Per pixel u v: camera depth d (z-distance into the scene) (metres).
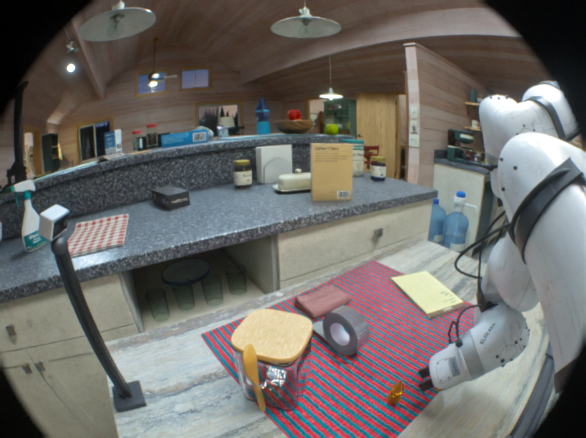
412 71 2.109
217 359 0.500
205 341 0.544
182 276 1.054
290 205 0.907
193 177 1.195
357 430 0.343
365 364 0.475
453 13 2.097
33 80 2.029
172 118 7.032
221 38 5.507
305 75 6.344
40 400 0.520
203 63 6.823
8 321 0.431
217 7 4.048
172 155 1.081
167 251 0.631
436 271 0.780
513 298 0.254
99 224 0.795
